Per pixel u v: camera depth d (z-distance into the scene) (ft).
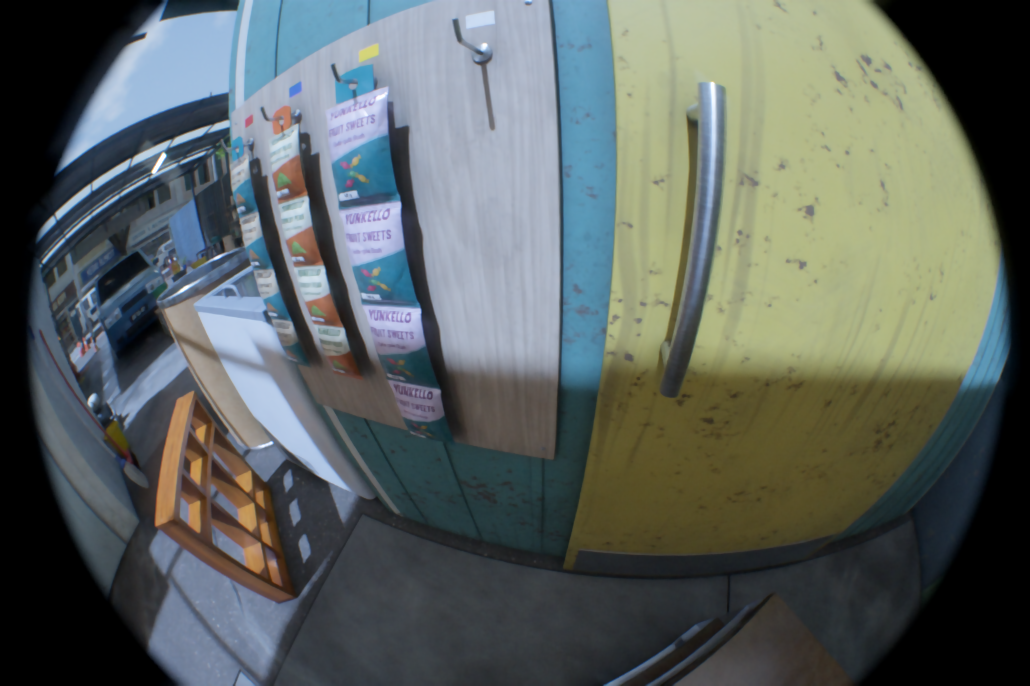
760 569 2.196
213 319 2.277
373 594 2.422
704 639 1.457
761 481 1.364
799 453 1.187
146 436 3.551
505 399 1.573
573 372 1.453
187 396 2.240
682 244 0.878
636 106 0.688
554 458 1.759
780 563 2.077
